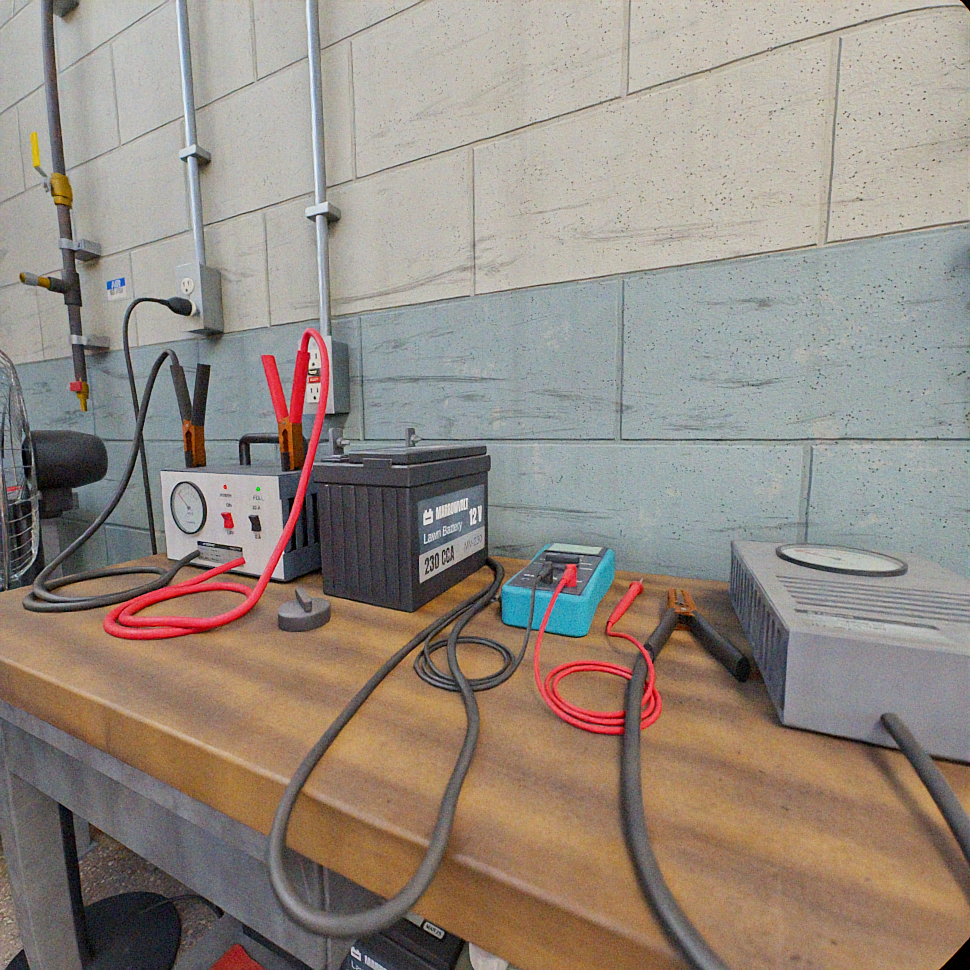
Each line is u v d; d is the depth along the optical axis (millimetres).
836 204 465
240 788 256
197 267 811
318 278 724
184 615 460
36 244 1118
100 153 975
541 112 580
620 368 570
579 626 398
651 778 239
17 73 1083
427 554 481
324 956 299
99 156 977
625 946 167
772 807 220
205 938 753
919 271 444
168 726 286
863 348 467
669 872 189
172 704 309
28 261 1142
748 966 156
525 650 381
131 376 740
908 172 440
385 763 253
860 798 225
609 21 537
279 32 743
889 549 474
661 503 565
